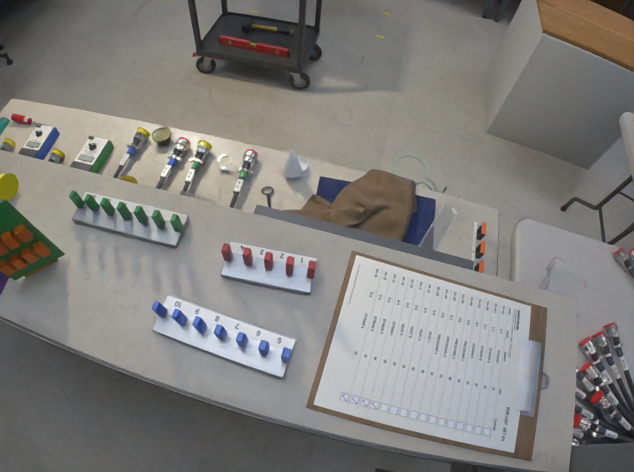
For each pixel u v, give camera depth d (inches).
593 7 72.91
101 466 55.11
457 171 85.87
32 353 61.87
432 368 20.08
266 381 19.45
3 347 61.61
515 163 88.58
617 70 64.89
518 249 44.71
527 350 20.54
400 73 99.06
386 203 45.21
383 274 22.27
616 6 117.07
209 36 89.60
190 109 88.66
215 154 47.54
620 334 40.59
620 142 96.62
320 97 92.74
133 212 22.57
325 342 20.45
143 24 103.21
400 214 44.17
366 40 104.46
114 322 20.09
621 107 71.52
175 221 21.11
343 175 47.37
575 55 66.11
